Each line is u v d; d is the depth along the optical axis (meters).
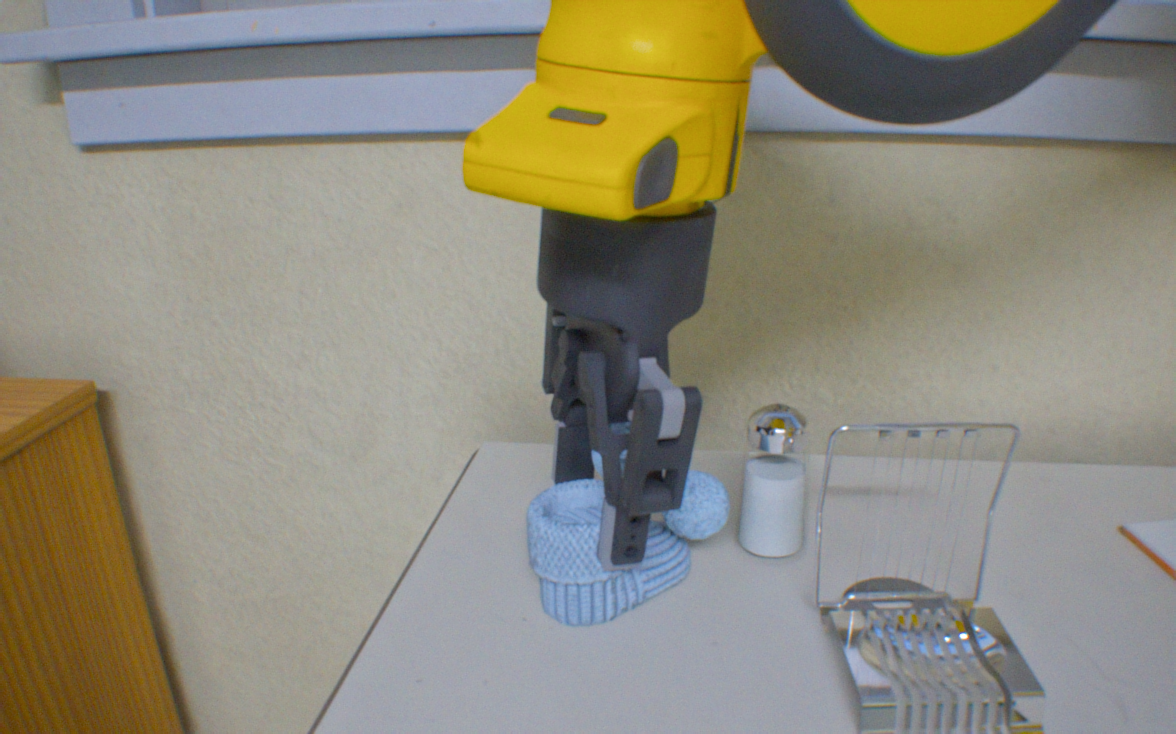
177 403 0.710
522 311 0.639
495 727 0.371
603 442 0.382
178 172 0.634
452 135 0.598
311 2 0.636
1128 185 0.548
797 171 0.576
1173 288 0.568
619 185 0.284
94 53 0.554
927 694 0.382
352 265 0.644
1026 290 0.584
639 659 0.412
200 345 0.686
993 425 0.390
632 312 0.358
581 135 0.298
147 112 0.606
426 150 0.605
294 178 0.625
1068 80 0.518
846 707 0.377
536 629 0.435
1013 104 0.529
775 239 0.595
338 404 0.689
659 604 0.453
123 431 0.728
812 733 0.363
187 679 0.827
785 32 0.237
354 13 0.523
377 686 0.396
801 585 0.465
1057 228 0.566
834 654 0.411
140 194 0.645
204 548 0.762
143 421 0.721
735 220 0.594
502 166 0.297
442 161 0.606
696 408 0.350
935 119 0.242
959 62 0.219
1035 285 0.582
